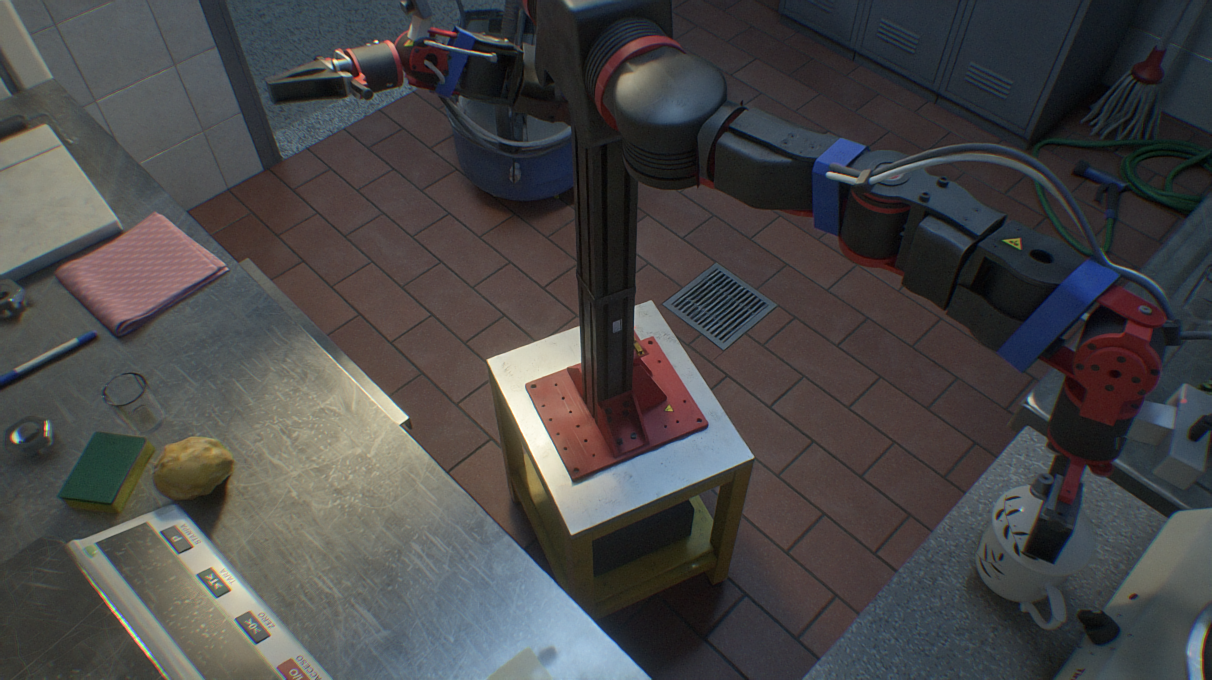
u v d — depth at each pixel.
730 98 2.795
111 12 2.062
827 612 1.794
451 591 0.899
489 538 0.933
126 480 0.959
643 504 1.413
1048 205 2.478
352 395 1.044
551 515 1.760
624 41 0.891
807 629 1.774
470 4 3.116
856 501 1.945
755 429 2.057
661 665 1.731
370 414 1.027
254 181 2.569
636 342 1.413
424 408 2.094
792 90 2.819
